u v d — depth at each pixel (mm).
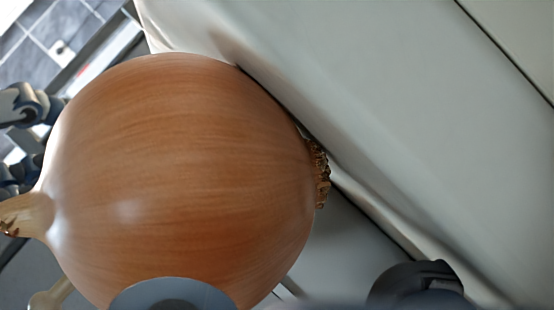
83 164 184
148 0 258
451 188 161
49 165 195
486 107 161
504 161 162
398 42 158
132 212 178
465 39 159
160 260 181
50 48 3854
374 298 174
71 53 3860
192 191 179
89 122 188
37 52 3847
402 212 197
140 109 185
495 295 185
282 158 194
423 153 160
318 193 217
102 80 198
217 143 183
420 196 163
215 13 160
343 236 295
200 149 181
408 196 166
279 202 191
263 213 187
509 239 164
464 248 167
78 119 191
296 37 155
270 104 202
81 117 191
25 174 634
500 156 162
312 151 217
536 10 165
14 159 3202
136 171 179
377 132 159
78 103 196
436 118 160
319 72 157
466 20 161
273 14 154
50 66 3861
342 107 158
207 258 182
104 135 184
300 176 198
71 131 191
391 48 158
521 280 166
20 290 994
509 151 162
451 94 160
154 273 182
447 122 160
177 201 178
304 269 292
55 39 3854
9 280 991
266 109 198
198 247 181
